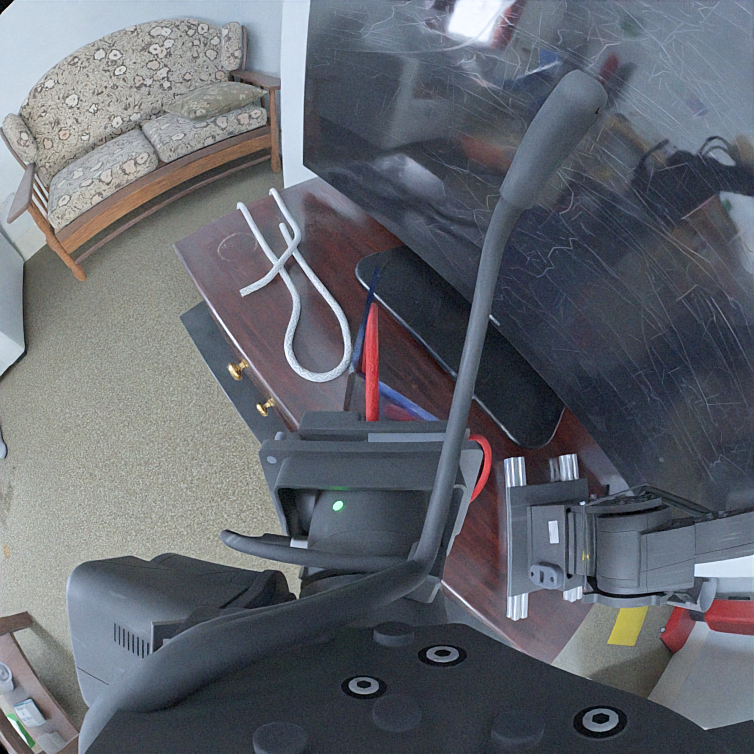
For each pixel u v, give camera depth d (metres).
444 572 0.305
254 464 0.873
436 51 0.186
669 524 0.150
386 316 0.418
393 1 0.155
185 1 0.503
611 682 0.694
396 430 0.148
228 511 0.802
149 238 1.112
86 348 0.866
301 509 0.150
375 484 0.119
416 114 0.261
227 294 0.387
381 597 0.051
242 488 0.838
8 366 0.720
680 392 0.223
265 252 0.417
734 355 0.155
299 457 0.132
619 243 0.204
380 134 0.315
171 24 0.542
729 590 0.666
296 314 0.383
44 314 0.856
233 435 0.892
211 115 0.870
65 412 0.759
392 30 0.187
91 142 0.738
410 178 0.337
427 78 0.217
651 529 0.151
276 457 0.132
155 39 0.560
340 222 0.476
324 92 0.313
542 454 0.383
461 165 0.275
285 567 0.774
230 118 0.942
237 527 0.790
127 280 1.011
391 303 0.408
